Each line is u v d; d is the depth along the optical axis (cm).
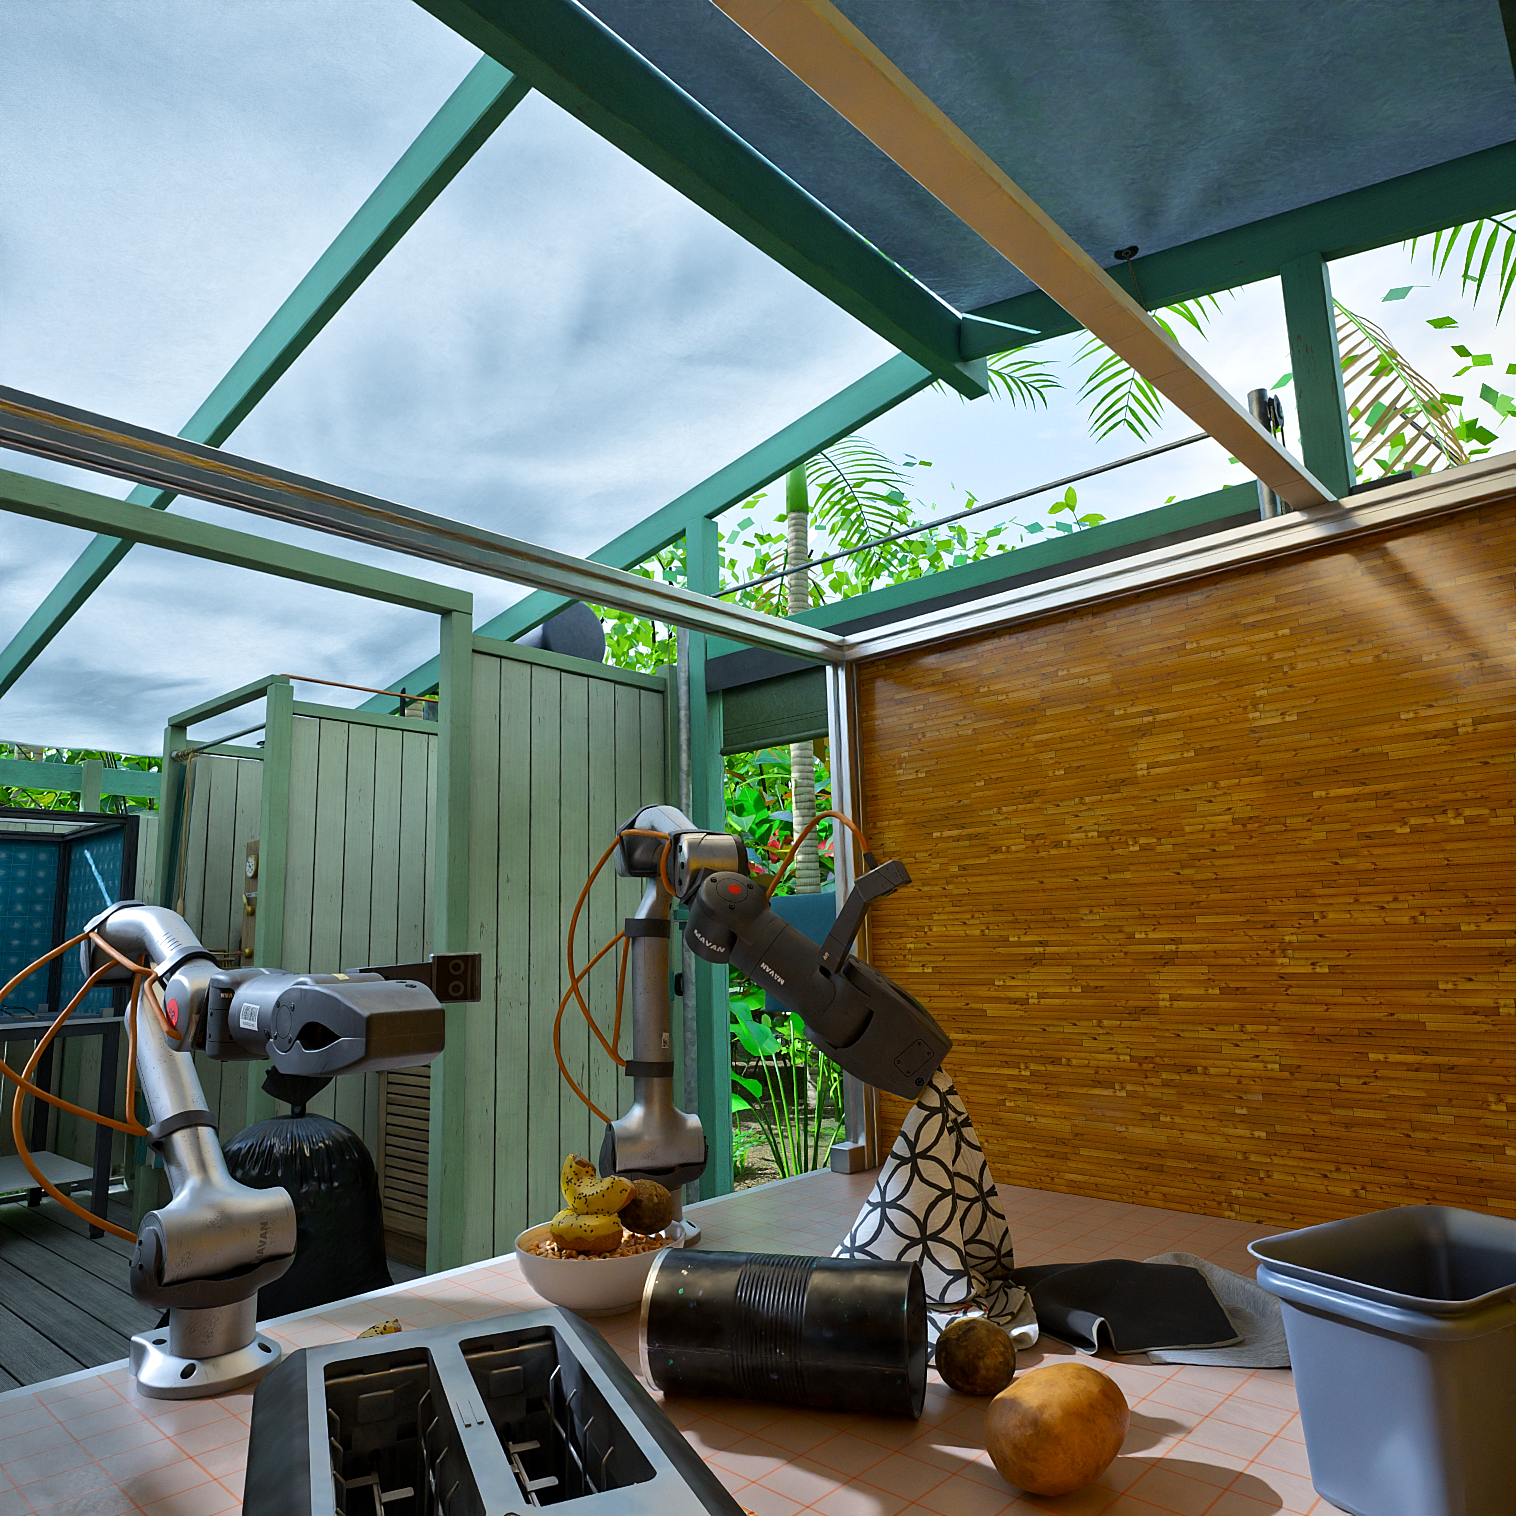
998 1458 63.0
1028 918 145.0
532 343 295.9
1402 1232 72.5
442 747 300.5
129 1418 78.2
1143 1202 130.3
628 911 343.1
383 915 402.1
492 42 195.2
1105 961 136.8
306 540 374.6
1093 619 142.8
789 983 97.2
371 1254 315.3
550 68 201.3
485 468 348.4
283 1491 31.8
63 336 266.7
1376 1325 57.7
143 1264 82.7
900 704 163.9
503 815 311.3
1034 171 243.1
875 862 95.7
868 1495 64.4
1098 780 139.9
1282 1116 120.3
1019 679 149.8
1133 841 135.8
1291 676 124.4
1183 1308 88.4
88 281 251.3
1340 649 121.0
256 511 104.8
